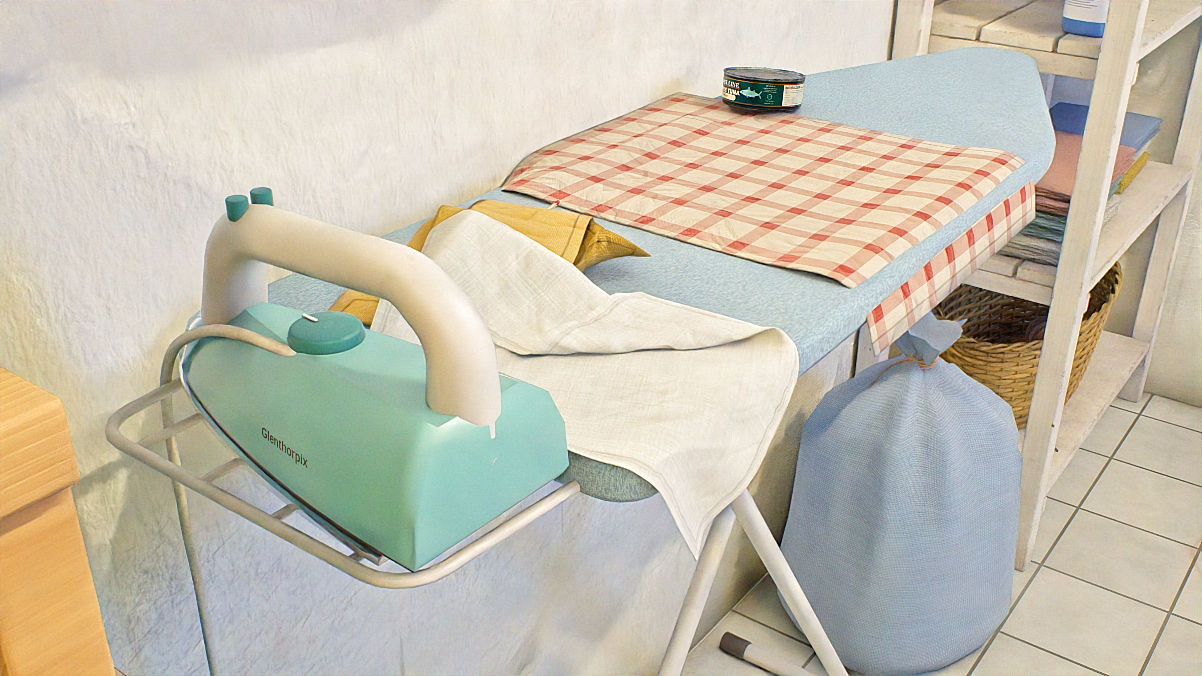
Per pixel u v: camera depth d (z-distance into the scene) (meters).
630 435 0.669
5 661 0.242
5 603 0.237
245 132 0.857
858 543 1.625
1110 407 2.407
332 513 0.610
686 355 0.757
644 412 0.693
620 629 1.563
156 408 0.861
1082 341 2.028
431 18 0.976
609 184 1.035
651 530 1.557
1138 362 2.304
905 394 1.598
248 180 0.872
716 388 0.719
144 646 0.914
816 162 1.091
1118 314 2.439
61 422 0.230
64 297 0.777
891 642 1.651
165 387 0.756
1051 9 1.801
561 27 1.116
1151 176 2.152
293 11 0.862
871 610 1.641
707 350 0.763
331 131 0.923
